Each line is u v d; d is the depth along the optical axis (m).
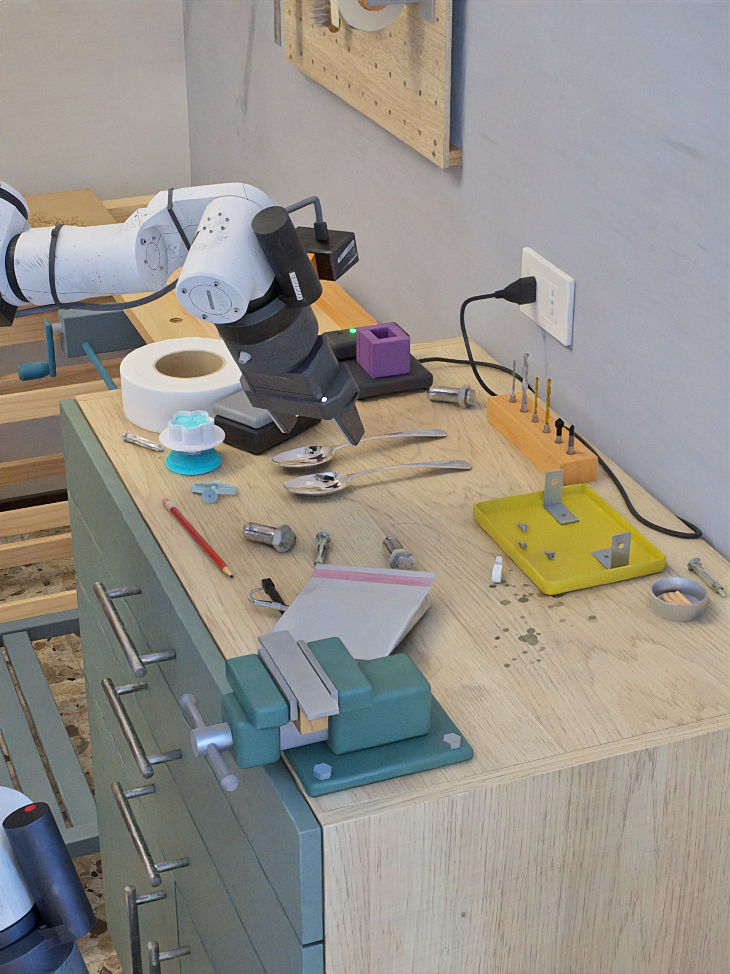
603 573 1.617
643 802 1.423
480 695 1.464
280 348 1.593
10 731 2.599
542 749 1.395
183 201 1.568
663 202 1.693
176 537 1.709
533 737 1.410
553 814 1.391
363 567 1.610
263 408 1.701
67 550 3.163
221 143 3.120
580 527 1.720
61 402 2.000
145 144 3.299
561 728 1.421
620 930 1.480
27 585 3.354
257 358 1.600
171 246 1.605
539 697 1.461
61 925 1.205
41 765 2.523
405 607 1.536
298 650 1.374
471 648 1.529
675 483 1.766
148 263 1.576
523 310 2.017
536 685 1.477
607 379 1.867
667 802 1.433
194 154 3.308
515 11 1.925
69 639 3.180
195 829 1.676
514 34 1.937
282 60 2.717
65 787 2.477
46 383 2.936
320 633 1.508
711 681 1.482
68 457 2.009
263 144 2.885
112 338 2.614
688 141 1.631
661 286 1.725
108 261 1.565
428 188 2.247
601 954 1.485
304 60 2.540
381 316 2.493
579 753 1.390
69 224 3.010
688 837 1.461
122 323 2.609
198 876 1.702
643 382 1.793
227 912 1.601
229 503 1.773
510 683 1.480
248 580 1.635
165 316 2.514
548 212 1.933
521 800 1.371
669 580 1.602
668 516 1.746
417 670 1.387
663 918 1.494
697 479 1.722
